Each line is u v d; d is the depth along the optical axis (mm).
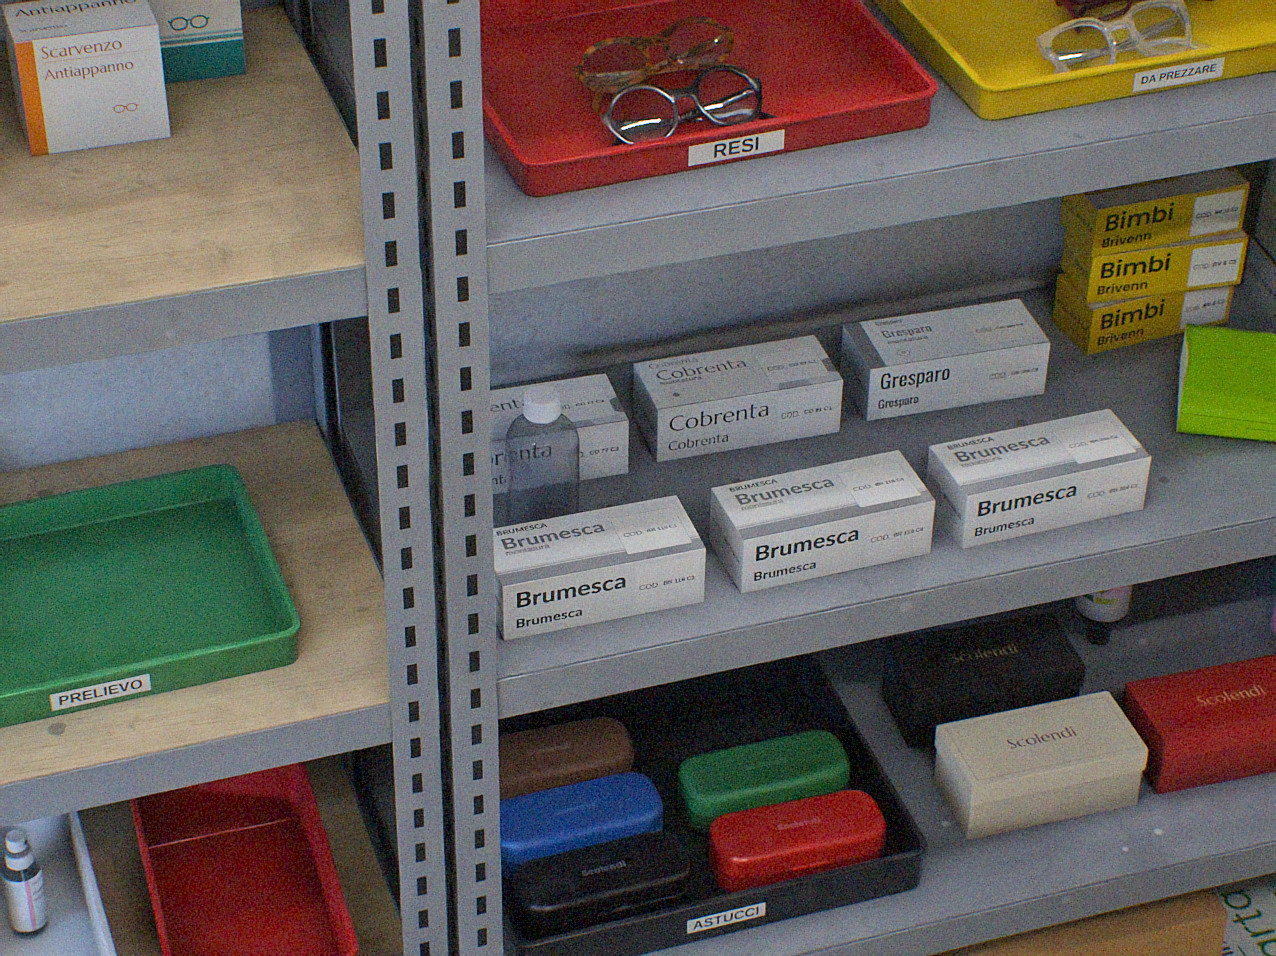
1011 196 2018
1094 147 2017
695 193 1948
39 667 2129
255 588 2211
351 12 1749
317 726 2097
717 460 2368
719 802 2536
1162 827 2586
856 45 2123
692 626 2186
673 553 2170
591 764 2570
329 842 2551
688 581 2192
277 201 1929
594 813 2514
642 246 1933
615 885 2440
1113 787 2586
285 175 1958
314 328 2335
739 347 2409
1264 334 2459
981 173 1996
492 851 2236
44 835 2501
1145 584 2880
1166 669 2770
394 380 1927
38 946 2439
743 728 2682
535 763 2567
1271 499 2334
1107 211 2427
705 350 2505
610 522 2202
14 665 2131
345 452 2392
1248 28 2151
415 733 2131
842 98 2056
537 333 2445
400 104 1799
